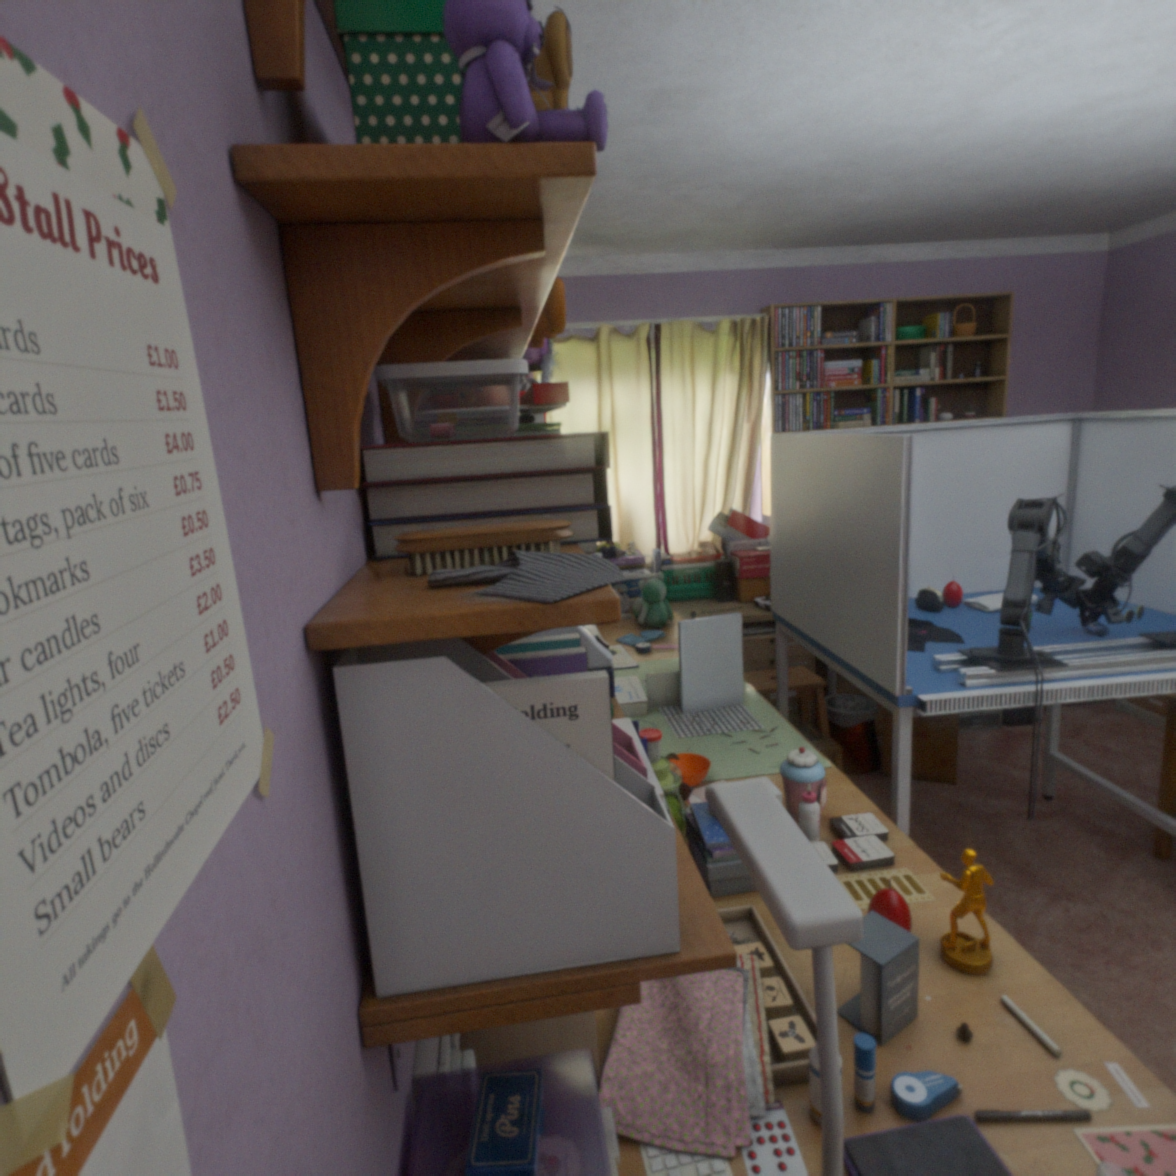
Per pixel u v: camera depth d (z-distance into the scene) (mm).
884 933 1092
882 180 2723
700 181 2586
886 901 1229
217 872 332
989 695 1900
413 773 535
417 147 447
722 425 3761
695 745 2046
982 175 2757
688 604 3706
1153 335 3755
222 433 383
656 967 585
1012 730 3742
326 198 477
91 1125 228
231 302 416
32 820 208
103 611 252
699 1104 953
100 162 280
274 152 437
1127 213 3527
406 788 537
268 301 489
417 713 527
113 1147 238
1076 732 3683
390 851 545
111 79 302
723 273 3735
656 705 2322
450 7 465
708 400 3771
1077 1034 1066
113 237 284
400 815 540
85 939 228
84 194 266
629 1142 942
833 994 674
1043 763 3076
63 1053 214
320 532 571
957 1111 961
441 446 729
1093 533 2767
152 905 268
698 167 2443
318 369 547
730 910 1317
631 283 3685
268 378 472
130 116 315
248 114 487
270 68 506
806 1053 1025
